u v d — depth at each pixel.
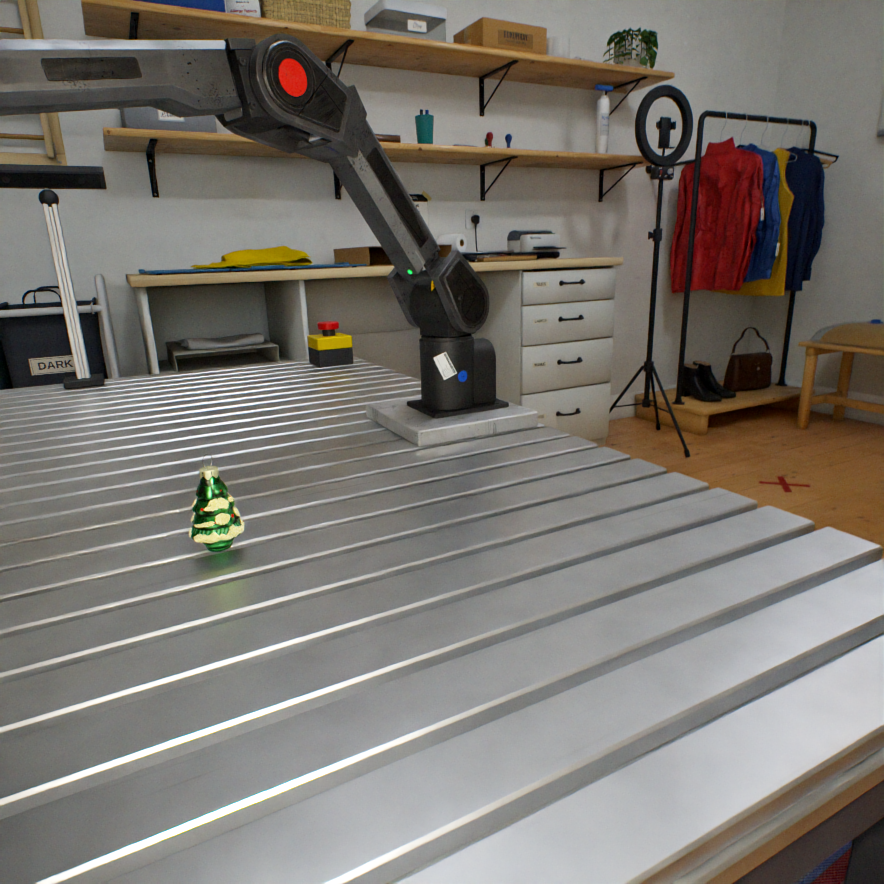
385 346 2.764
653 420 3.385
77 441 0.723
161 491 0.555
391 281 0.697
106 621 0.354
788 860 0.260
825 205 3.305
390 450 0.651
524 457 0.615
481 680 0.295
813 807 0.238
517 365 2.435
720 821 0.219
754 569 0.388
